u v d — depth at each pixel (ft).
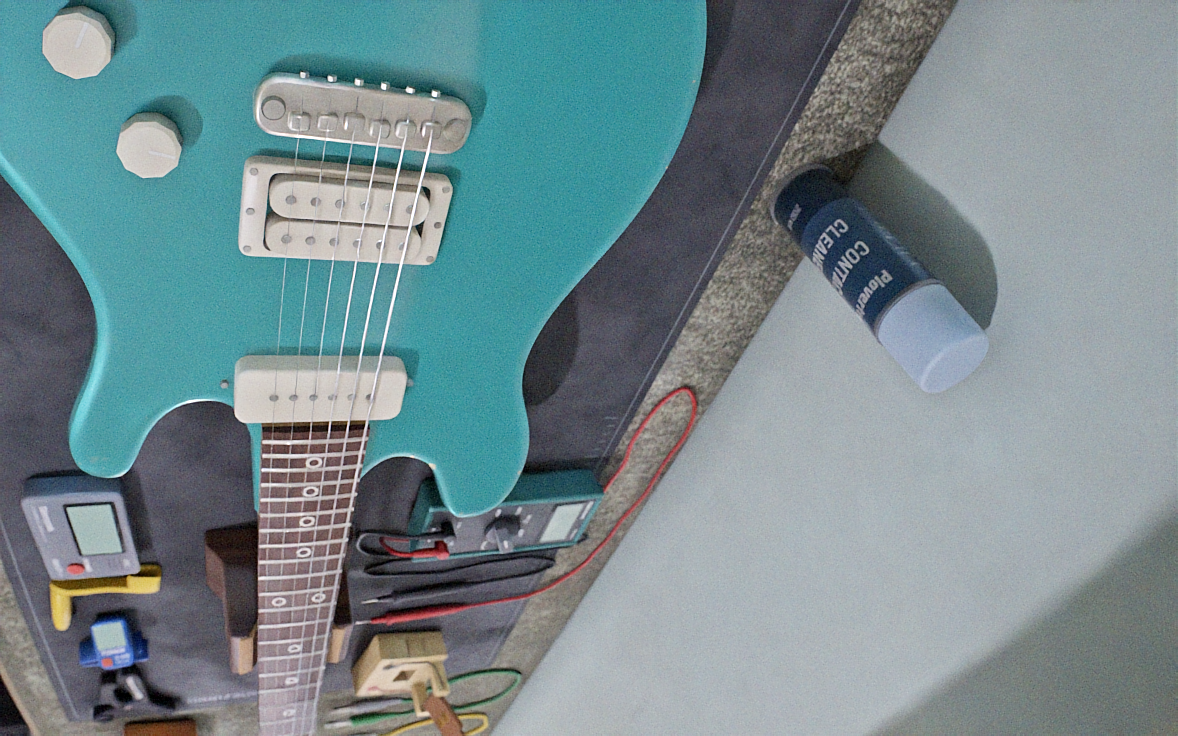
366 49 0.929
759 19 1.294
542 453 2.024
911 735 1.516
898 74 1.508
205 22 0.828
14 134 0.810
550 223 1.223
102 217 0.924
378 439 1.387
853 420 1.704
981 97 1.395
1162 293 1.098
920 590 1.522
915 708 1.513
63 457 1.443
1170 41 1.063
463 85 1.013
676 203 1.549
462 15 0.948
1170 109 1.072
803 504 1.842
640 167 1.218
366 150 1.020
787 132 1.510
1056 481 1.263
